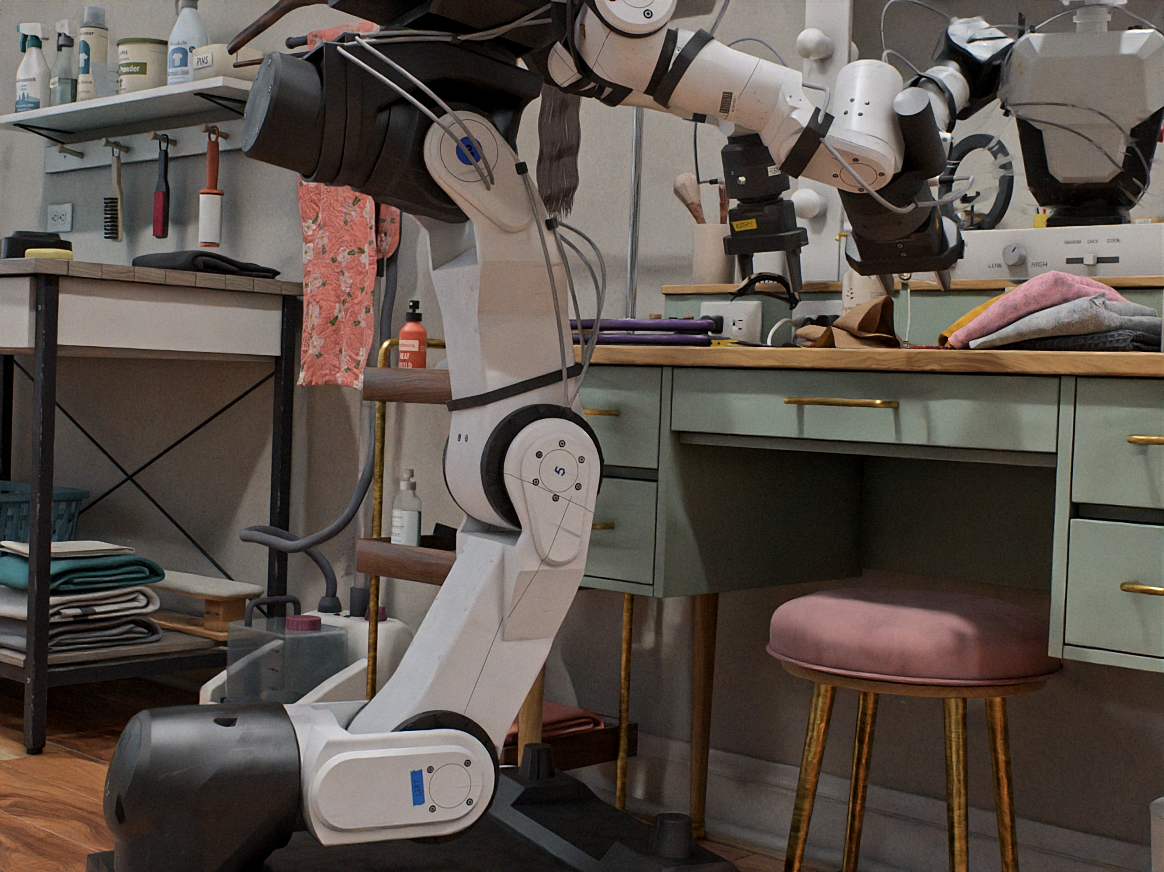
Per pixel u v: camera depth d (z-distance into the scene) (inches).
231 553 138.19
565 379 68.01
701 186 103.73
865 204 62.56
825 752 96.99
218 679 117.12
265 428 135.04
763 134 60.66
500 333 68.32
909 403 70.88
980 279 83.71
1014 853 78.15
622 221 108.29
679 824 66.65
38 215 160.76
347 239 117.02
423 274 121.77
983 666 70.25
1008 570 87.13
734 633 101.69
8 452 161.02
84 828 96.79
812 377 74.36
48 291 113.89
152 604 124.91
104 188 152.43
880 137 59.71
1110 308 66.74
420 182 66.27
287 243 133.18
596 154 109.92
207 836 62.71
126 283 118.86
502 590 68.84
